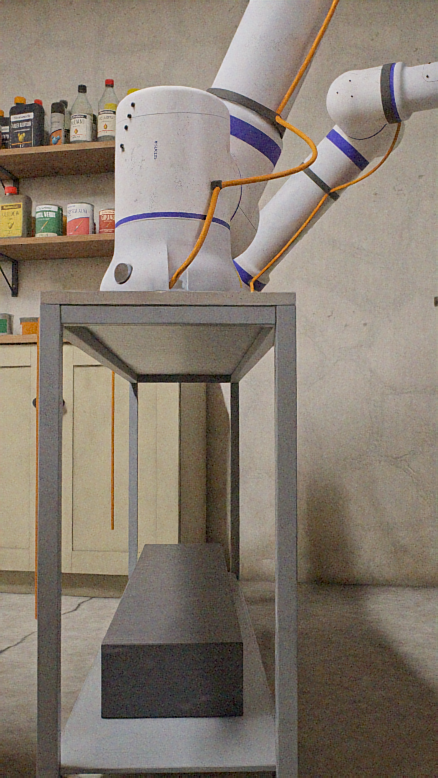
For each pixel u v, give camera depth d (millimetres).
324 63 2706
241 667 1025
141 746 927
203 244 970
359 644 1882
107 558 2353
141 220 969
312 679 1621
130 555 2029
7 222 2664
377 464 2613
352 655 1790
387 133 1854
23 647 1856
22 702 1483
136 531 2032
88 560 2364
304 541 2647
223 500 2707
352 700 1494
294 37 1139
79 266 2844
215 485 2713
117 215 1005
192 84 2791
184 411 2397
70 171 2817
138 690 1018
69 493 2384
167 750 915
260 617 2153
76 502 2387
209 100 986
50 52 2903
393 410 2608
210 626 1109
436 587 2547
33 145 2689
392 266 2633
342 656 1783
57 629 862
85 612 2211
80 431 2394
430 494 2577
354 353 2645
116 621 1137
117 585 2399
